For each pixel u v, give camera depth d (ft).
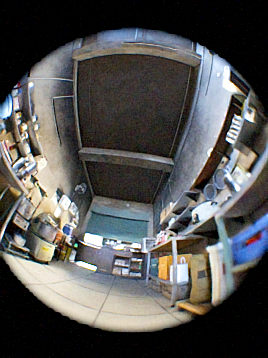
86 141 9.600
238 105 1.396
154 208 14.472
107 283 3.831
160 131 8.209
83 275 4.080
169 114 6.983
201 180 4.026
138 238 11.477
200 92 3.887
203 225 2.357
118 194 15.217
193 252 3.678
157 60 3.685
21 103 1.694
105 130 8.671
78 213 10.506
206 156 4.263
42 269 1.877
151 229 12.763
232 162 2.468
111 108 7.155
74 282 2.380
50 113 4.184
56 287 1.236
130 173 12.081
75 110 6.705
